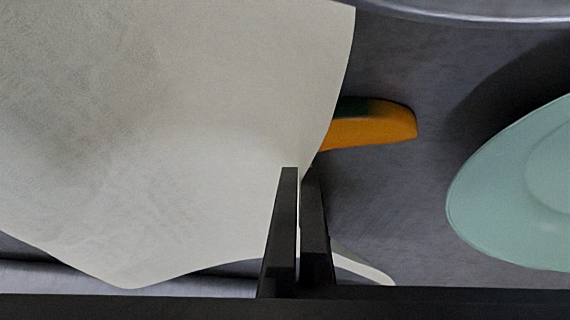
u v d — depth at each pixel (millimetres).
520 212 253
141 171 221
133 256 278
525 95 205
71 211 220
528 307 97
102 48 161
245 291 356
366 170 251
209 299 98
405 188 264
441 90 204
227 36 165
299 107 169
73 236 238
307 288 112
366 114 204
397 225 297
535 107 211
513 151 203
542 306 97
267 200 245
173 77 181
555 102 173
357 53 189
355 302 97
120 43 162
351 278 363
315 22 143
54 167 191
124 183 223
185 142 213
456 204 230
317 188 159
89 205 223
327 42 145
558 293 111
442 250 322
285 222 130
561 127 208
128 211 241
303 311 94
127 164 213
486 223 250
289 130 188
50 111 170
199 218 266
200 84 185
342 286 113
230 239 288
